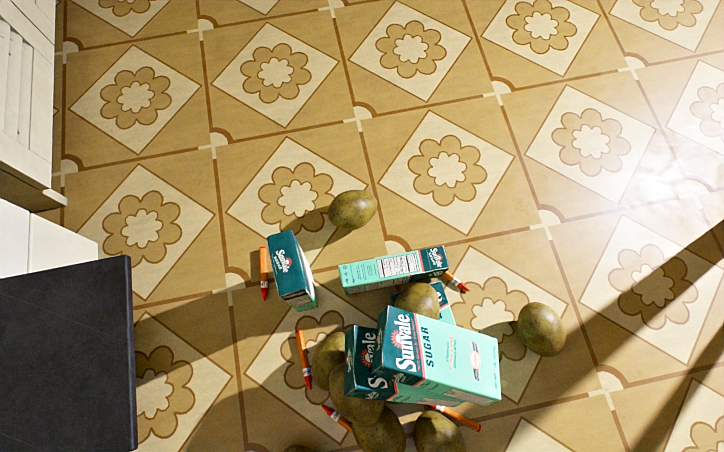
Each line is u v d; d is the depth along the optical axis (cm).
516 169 79.6
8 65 68.5
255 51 88.8
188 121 83.6
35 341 41.5
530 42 88.8
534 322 63.7
